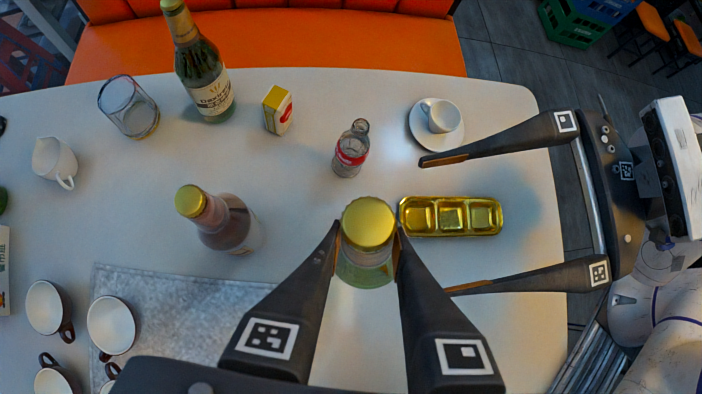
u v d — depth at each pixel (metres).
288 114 0.540
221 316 0.502
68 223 0.492
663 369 0.321
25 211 0.478
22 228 0.469
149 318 0.480
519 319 0.575
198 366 0.068
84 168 0.520
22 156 0.499
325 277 0.132
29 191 0.488
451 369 0.081
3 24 0.803
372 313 0.542
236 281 0.519
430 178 0.613
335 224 0.187
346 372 0.512
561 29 1.655
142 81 0.577
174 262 0.513
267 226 0.552
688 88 2.090
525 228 0.620
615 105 1.769
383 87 0.645
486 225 0.608
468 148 0.215
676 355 0.316
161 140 0.557
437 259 0.580
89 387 0.429
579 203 1.529
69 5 1.311
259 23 0.976
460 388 0.076
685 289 0.402
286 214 0.561
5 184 0.479
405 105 0.642
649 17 1.482
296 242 0.553
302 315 0.101
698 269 0.410
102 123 0.546
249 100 0.599
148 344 0.468
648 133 0.159
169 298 0.494
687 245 0.226
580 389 0.531
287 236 0.553
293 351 0.084
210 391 0.060
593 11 1.449
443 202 0.591
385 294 0.553
